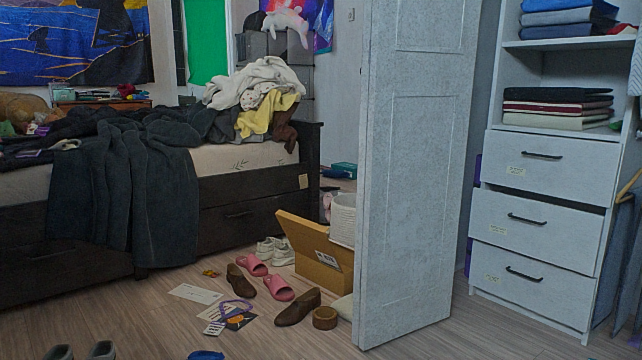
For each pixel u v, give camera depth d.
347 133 4.293
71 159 1.760
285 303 1.811
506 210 1.641
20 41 3.783
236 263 2.177
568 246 1.484
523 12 1.686
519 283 1.692
